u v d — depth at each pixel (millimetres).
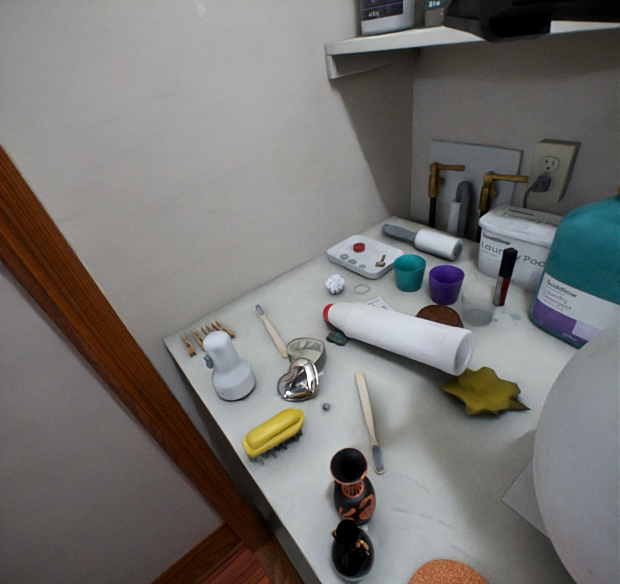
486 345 596
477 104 778
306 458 482
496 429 477
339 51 660
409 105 896
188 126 594
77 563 849
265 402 566
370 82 790
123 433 773
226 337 525
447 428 488
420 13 778
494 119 766
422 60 827
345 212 914
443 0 544
